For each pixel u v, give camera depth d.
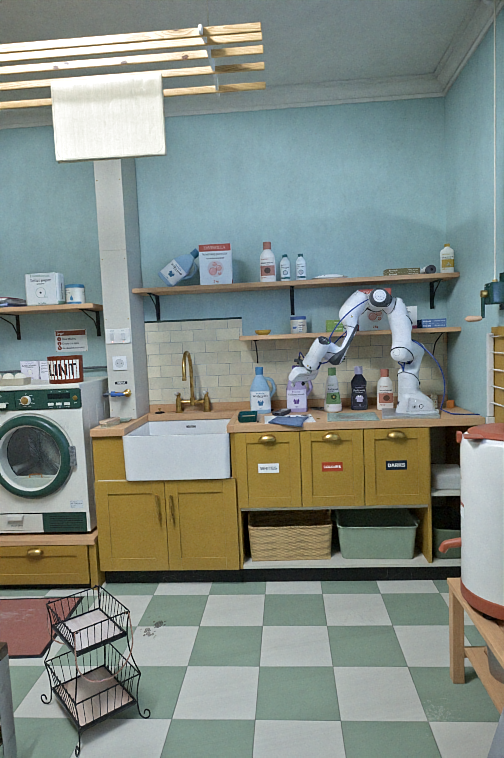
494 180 2.302
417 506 2.739
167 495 2.805
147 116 2.050
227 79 2.993
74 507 2.869
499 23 2.319
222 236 3.273
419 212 3.180
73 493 2.863
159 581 2.926
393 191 3.179
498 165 2.385
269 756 1.680
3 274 3.390
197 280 3.309
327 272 3.250
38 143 3.298
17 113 3.237
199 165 3.243
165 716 1.880
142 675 2.117
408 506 2.743
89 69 2.821
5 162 3.323
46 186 3.319
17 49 1.770
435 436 3.281
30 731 1.834
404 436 2.674
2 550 2.863
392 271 3.020
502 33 2.292
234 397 3.353
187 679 2.080
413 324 3.015
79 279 3.359
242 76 2.966
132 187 3.195
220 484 2.780
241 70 2.014
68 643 1.803
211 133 3.221
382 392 3.045
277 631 2.393
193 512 2.812
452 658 1.983
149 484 2.806
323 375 3.302
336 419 2.754
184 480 2.791
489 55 2.440
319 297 3.267
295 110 3.175
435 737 1.729
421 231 3.190
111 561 2.861
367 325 3.032
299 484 2.751
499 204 2.389
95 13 2.347
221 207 3.257
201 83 3.027
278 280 3.275
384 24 2.524
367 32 2.585
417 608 2.540
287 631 2.389
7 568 2.879
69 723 1.865
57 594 2.841
